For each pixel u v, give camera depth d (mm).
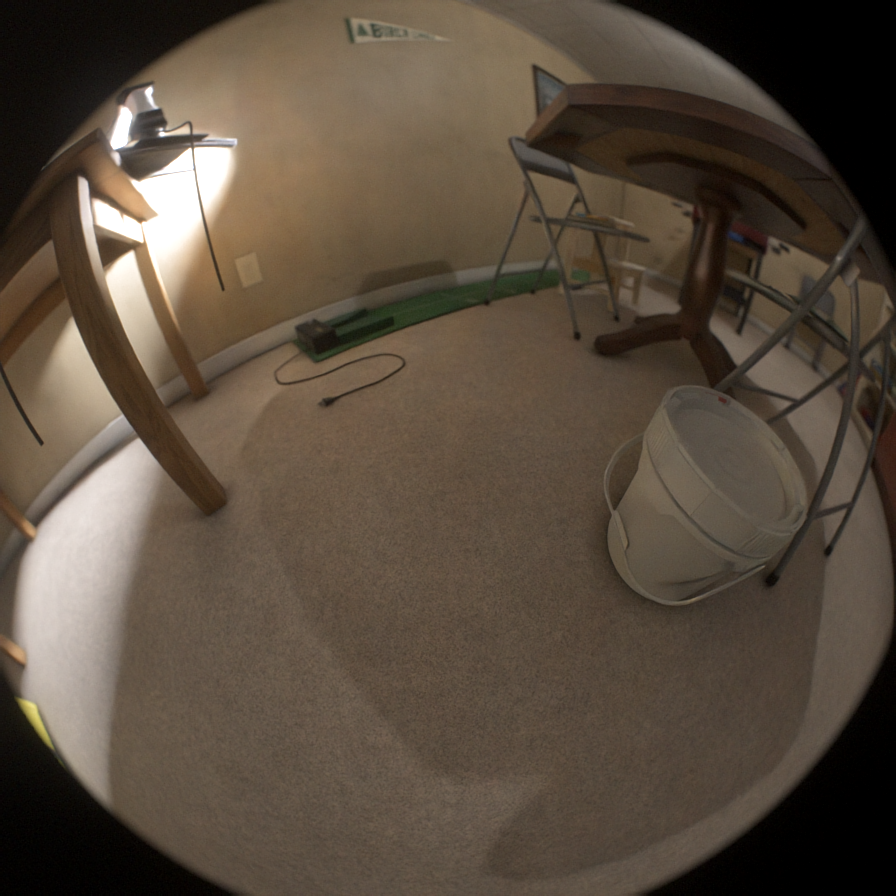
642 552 320
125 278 489
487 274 1607
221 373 972
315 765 207
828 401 746
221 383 916
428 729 257
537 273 1808
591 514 464
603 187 1733
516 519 471
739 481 225
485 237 1437
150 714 185
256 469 584
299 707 268
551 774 193
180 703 225
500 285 1506
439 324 1081
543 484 518
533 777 194
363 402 730
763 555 169
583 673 288
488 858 98
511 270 1708
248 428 694
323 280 1063
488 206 1304
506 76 656
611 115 223
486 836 131
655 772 148
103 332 205
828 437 525
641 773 156
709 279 550
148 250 443
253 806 129
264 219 742
